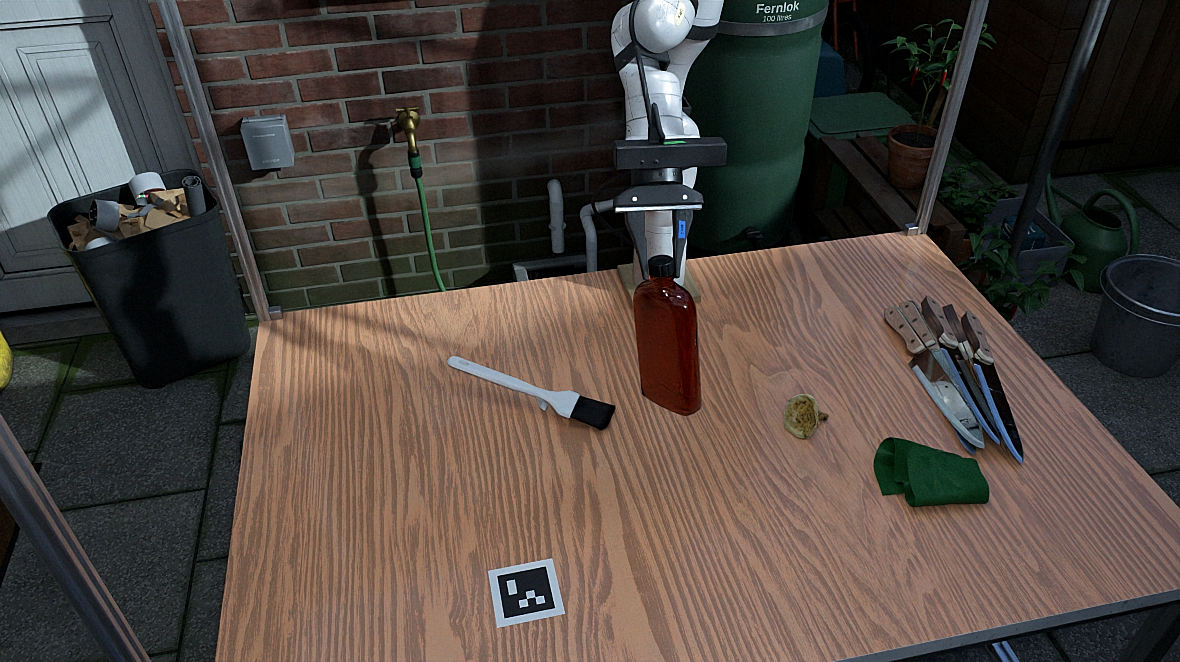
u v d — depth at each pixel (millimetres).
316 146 2464
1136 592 1099
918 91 3862
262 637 1062
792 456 1280
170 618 1931
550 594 1104
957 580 1115
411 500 1223
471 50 2384
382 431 1327
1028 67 3141
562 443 1304
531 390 1339
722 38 2072
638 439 1309
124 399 2471
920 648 1057
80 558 690
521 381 1348
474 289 1602
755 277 1622
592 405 1338
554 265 2790
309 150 2471
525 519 1196
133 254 2236
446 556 1150
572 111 2556
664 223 1461
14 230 2603
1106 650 1851
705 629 1064
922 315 1491
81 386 2515
